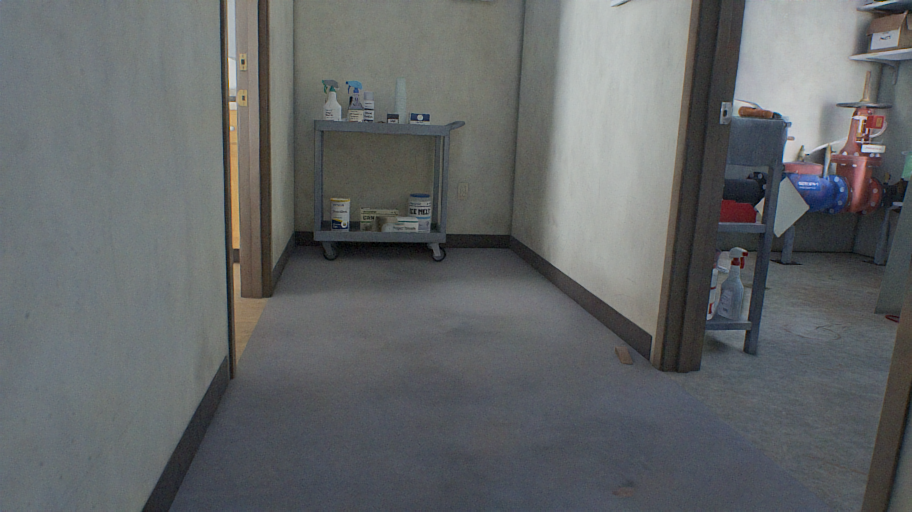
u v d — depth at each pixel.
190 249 1.528
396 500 1.424
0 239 0.694
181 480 1.445
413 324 2.697
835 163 4.469
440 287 3.339
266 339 2.430
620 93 2.669
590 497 1.469
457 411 1.888
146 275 1.200
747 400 2.056
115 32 1.023
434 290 3.273
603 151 2.846
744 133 2.249
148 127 1.200
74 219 0.883
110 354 1.022
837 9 4.543
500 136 4.346
